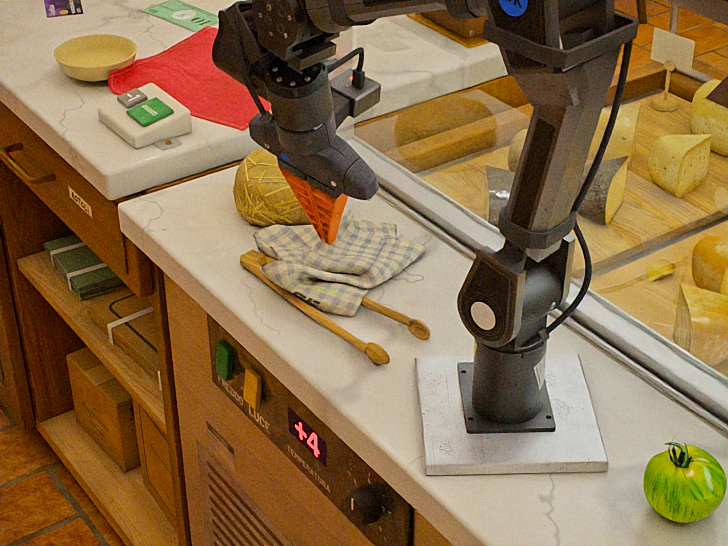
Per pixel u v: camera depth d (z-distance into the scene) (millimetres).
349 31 1611
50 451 2539
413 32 1903
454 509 1114
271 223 1484
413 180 1591
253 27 1206
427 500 1142
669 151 1656
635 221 1631
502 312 1099
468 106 1851
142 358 1937
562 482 1141
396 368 1280
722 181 1714
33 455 2530
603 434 1195
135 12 1974
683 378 1231
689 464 1086
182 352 1674
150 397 1904
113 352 1996
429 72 1787
